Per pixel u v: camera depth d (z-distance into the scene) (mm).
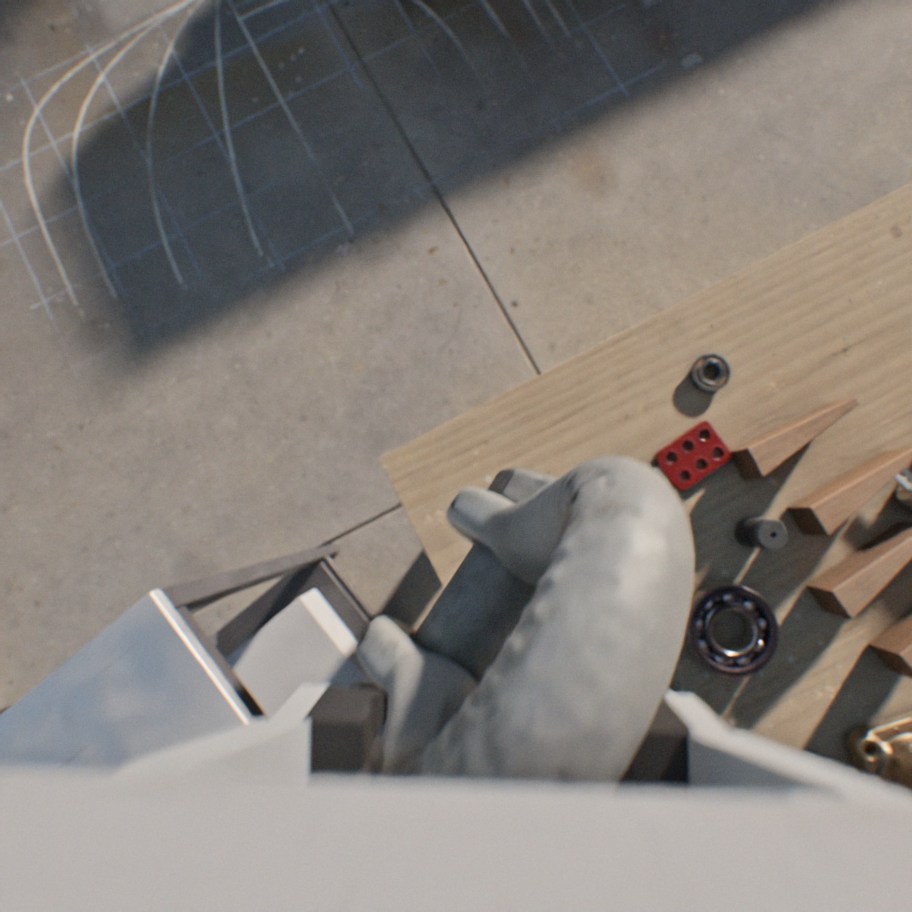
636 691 65
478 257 1327
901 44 1332
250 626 1114
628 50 1364
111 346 1348
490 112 1365
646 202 1322
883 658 438
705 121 1336
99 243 1378
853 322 472
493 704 68
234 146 1388
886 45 1334
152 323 1349
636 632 67
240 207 1370
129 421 1326
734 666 441
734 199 1312
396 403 1300
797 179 1310
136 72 1422
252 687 1003
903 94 1319
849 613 416
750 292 479
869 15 1344
